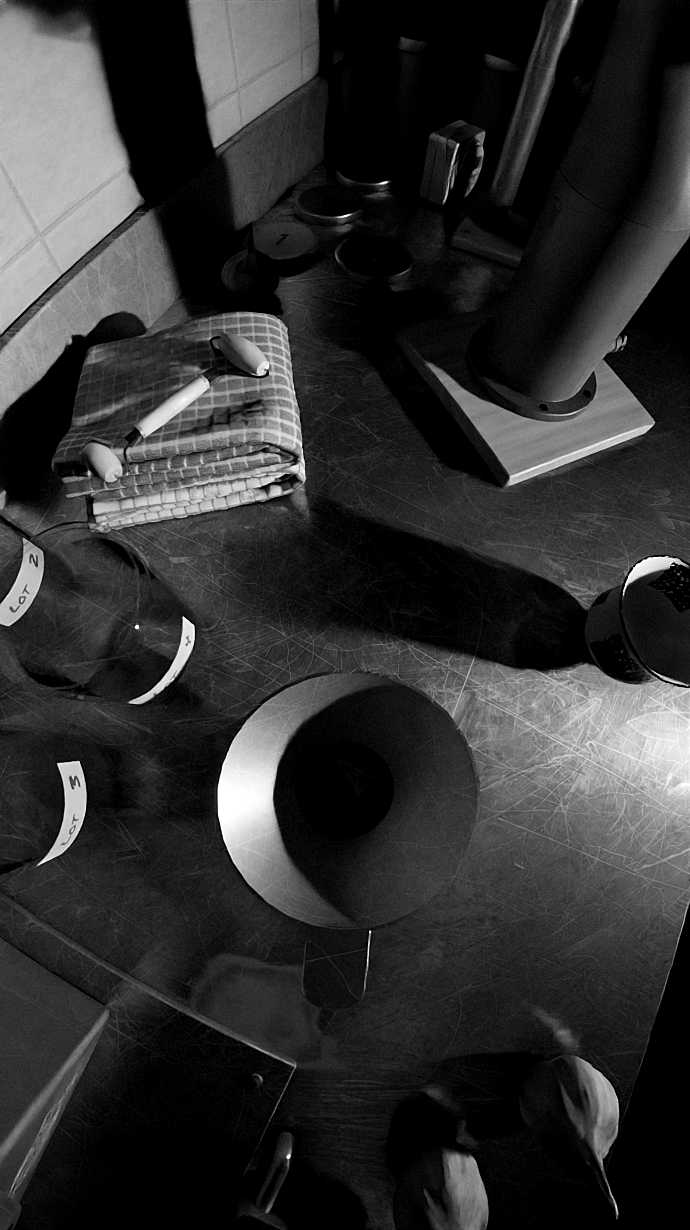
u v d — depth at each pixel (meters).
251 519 0.313
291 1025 0.216
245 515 0.314
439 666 0.285
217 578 0.299
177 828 0.251
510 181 0.382
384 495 0.321
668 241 0.189
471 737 0.271
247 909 0.237
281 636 0.288
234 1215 0.172
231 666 0.282
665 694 0.280
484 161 0.476
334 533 0.311
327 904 0.191
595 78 0.158
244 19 0.289
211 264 0.406
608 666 0.252
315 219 0.425
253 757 0.216
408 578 0.302
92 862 0.242
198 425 0.252
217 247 0.400
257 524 0.312
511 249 0.408
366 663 0.284
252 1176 0.188
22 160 0.212
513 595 0.300
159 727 0.269
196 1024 0.210
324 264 0.408
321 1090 0.205
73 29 0.196
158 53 0.246
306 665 0.283
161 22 0.235
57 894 0.234
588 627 0.264
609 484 0.332
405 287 0.398
